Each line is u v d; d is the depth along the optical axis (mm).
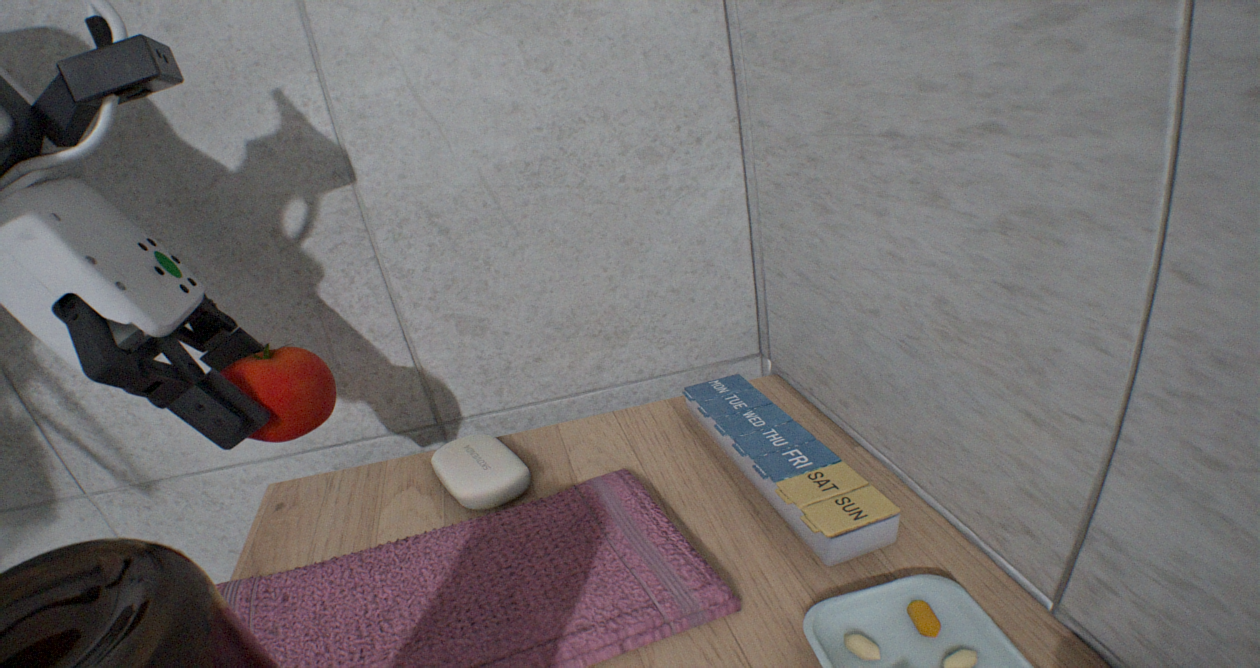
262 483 483
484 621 284
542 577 309
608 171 438
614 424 460
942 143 253
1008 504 269
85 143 249
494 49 388
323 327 442
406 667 259
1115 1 156
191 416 283
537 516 356
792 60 348
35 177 240
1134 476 196
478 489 374
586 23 393
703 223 470
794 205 401
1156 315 176
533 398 502
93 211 273
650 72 415
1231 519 160
